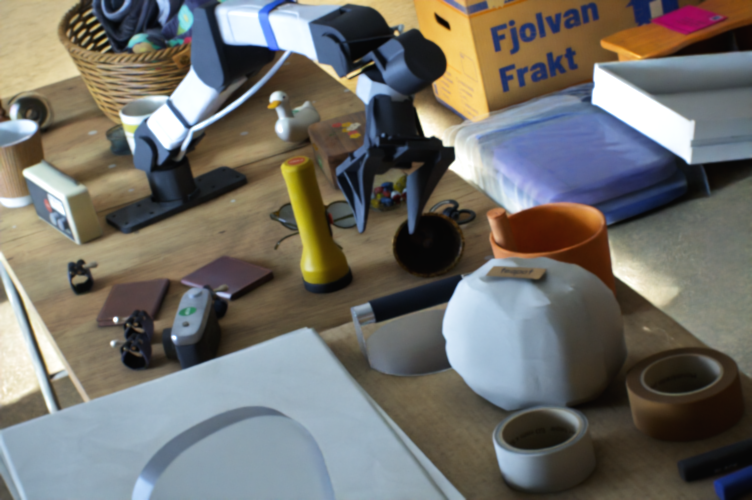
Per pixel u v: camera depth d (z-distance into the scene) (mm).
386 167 2432
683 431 2044
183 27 3170
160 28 3357
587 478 2025
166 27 3185
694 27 4498
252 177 2954
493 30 4501
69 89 3435
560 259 2255
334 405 2194
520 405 2151
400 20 4869
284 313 2552
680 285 3860
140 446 2195
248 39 2553
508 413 2164
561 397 2113
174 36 3173
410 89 2381
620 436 2082
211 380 2296
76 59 3209
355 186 2413
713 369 2094
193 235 2813
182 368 2445
